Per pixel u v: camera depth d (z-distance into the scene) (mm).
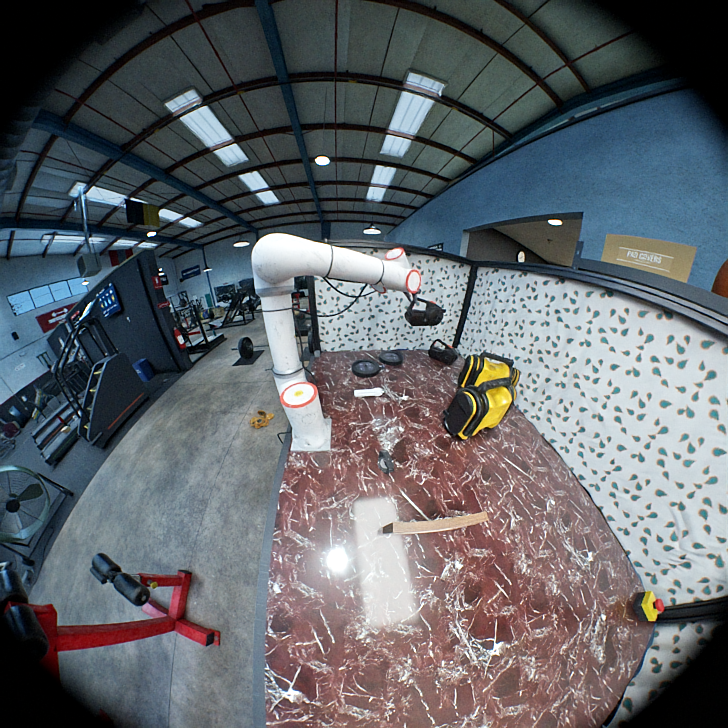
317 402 455
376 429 604
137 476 593
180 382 2005
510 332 716
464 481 406
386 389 816
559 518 201
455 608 117
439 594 154
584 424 303
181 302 4434
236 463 1112
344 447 532
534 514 251
